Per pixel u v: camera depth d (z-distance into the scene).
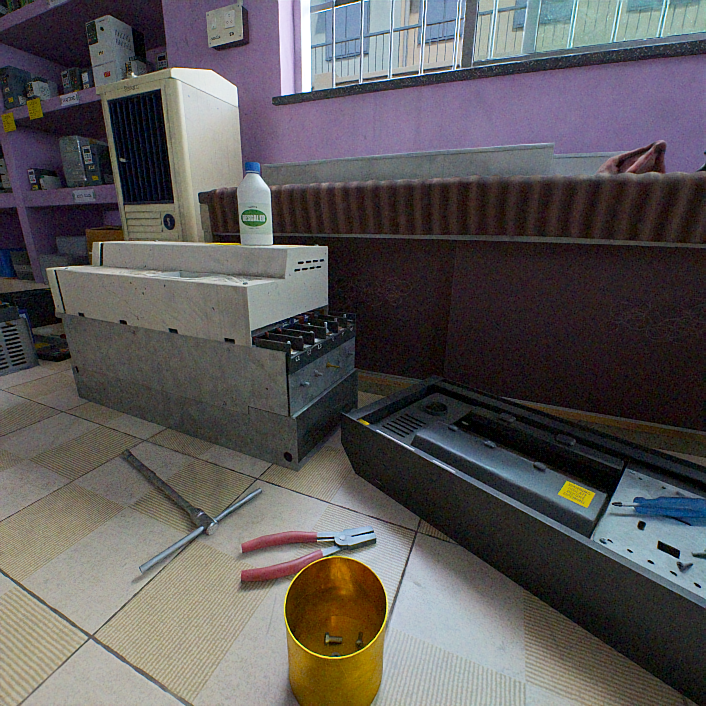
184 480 0.642
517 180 0.704
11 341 1.091
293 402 0.641
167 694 0.338
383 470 0.610
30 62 2.081
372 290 0.945
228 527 0.541
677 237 0.627
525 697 0.341
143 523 0.543
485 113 1.098
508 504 0.444
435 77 1.101
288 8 1.292
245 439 0.709
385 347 0.979
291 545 0.512
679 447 0.747
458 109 1.123
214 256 0.757
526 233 0.716
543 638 0.394
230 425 0.716
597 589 0.383
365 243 0.915
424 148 1.196
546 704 0.335
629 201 0.636
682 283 0.667
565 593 0.412
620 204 0.643
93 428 0.803
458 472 0.525
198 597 0.434
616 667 0.365
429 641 0.391
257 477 0.655
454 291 0.842
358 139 1.272
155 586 0.445
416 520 0.563
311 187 0.881
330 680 0.300
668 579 0.375
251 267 0.719
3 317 1.062
